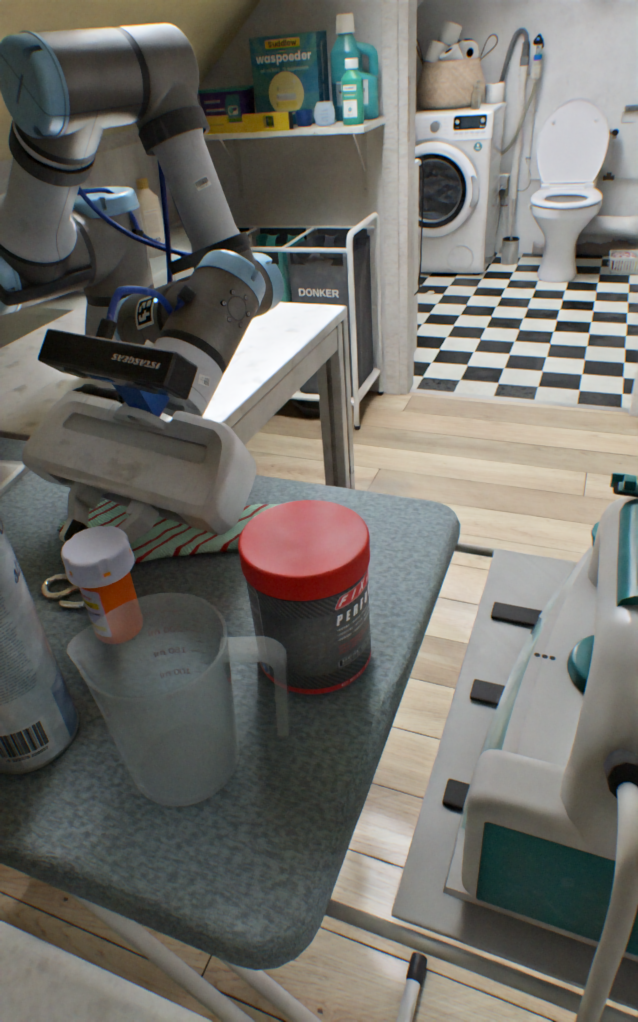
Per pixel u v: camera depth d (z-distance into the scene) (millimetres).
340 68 2171
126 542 448
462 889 308
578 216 3545
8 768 391
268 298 720
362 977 1092
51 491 654
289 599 379
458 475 2282
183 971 861
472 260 3986
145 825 362
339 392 1081
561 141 3794
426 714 1501
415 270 2968
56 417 580
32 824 368
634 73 3676
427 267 4094
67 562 437
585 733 254
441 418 2621
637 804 214
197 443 523
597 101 3799
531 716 322
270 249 2344
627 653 258
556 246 3749
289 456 2480
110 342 495
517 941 312
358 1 2142
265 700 425
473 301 3685
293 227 2584
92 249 806
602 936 216
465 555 1938
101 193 831
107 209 809
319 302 2412
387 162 2351
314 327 975
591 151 3762
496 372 2921
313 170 2472
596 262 4079
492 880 292
